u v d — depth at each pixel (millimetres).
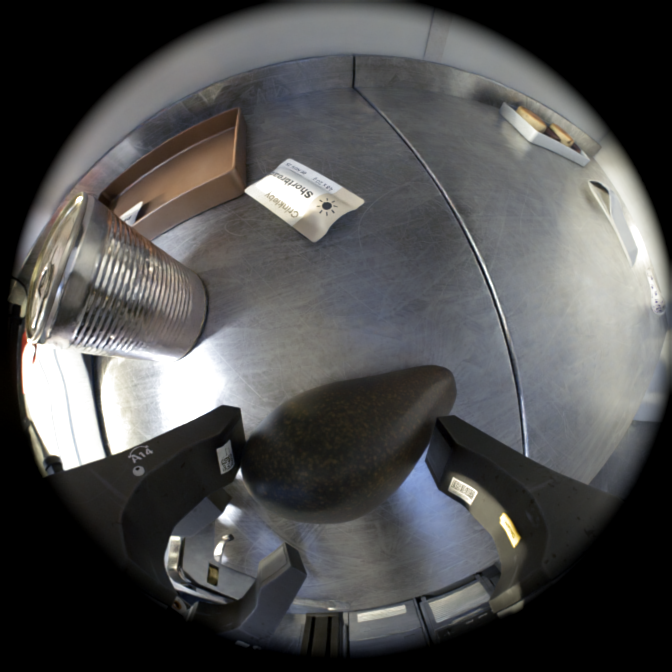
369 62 154
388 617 537
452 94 206
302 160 163
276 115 183
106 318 58
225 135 175
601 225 164
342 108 184
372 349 134
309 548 108
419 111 186
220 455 63
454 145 171
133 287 70
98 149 114
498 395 127
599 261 150
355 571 102
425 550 105
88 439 110
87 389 119
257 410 127
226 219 152
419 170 161
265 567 54
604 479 201
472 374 130
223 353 134
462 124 184
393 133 172
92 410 118
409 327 136
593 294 141
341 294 140
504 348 133
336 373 131
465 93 197
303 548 107
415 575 98
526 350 132
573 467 109
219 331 136
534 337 134
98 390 126
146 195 163
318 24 88
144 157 146
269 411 127
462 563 98
